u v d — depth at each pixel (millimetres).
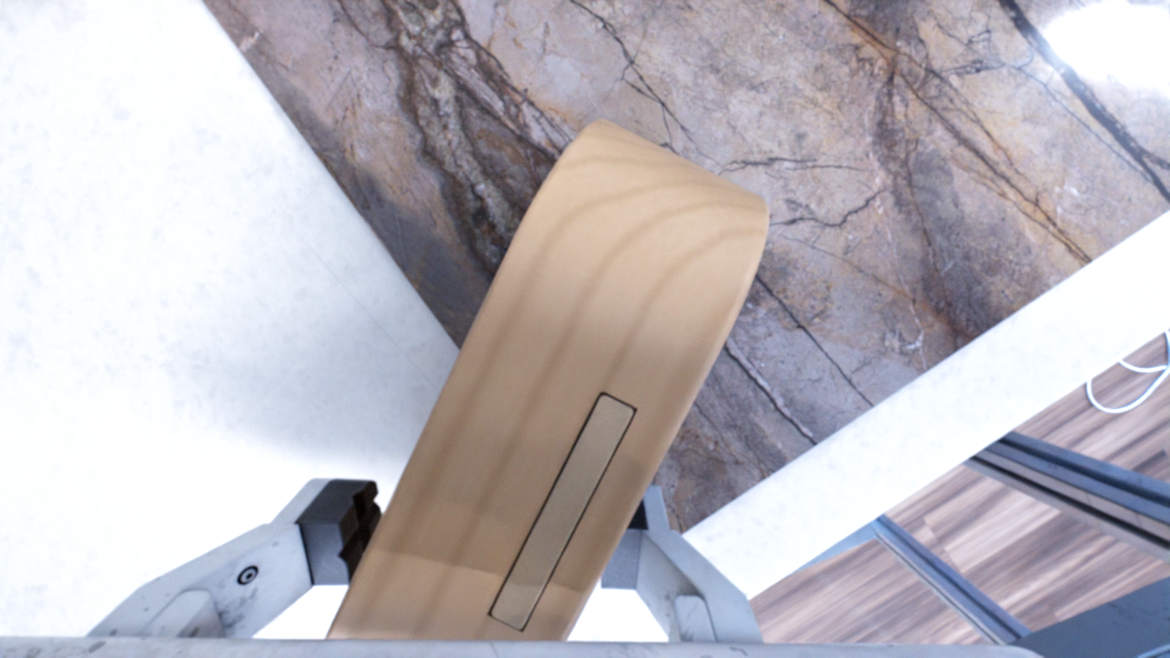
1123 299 155
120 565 174
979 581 1091
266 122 160
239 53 158
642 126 153
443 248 159
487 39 153
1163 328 156
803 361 158
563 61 153
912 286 155
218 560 84
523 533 85
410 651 62
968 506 1079
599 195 83
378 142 157
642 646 64
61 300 167
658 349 82
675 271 82
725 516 165
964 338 155
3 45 160
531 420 84
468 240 158
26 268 166
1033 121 150
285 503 170
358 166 157
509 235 158
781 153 153
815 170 153
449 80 154
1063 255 152
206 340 166
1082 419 1055
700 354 81
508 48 153
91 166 163
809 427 159
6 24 160
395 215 158
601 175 85
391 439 167
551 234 81
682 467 162
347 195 158
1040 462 407
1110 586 1082
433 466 85
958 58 149
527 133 155
